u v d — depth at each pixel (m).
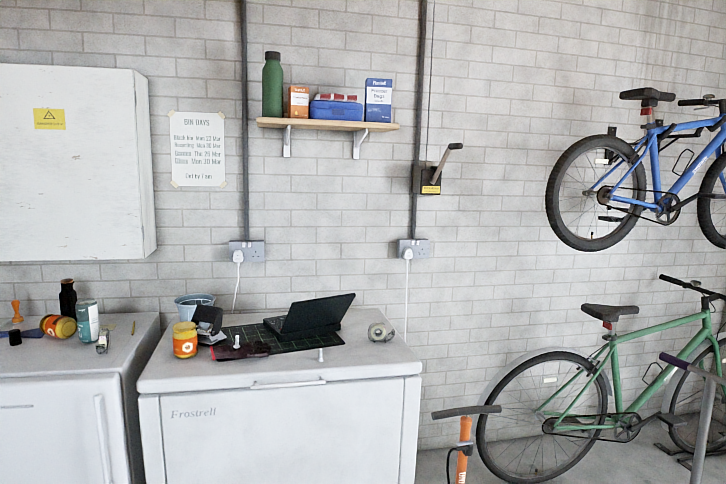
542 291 2.249
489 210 2.094
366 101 1.688
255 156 1.819
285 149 1.825
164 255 1.820
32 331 1.545
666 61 2.141
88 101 1.466
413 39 1.859
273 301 1.958
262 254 1.861
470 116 1.981
